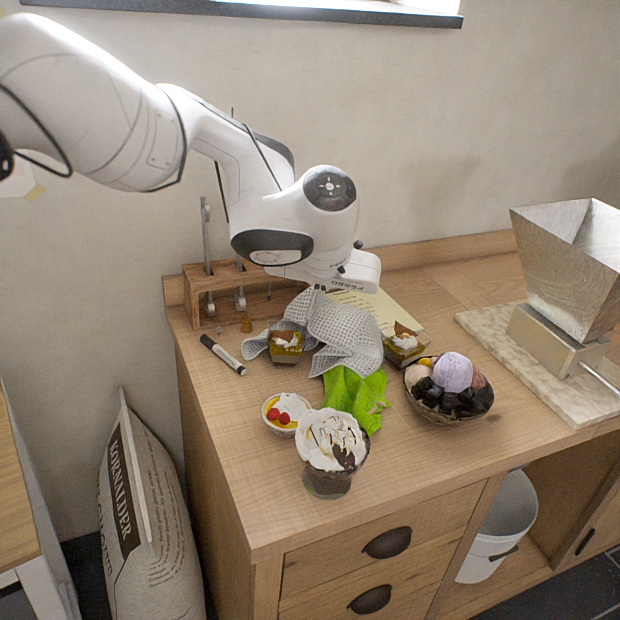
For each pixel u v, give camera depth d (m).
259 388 0.936
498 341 1.091
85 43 0.437
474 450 0.857
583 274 0.863
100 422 1.255
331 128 1.066
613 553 1.686
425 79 1.092
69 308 1.053
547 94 1.251
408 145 1.168
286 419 0.813
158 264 1.079
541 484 1.477
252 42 0.911
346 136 1.091
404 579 1.024
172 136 0.499
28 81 0.397
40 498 1.133
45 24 0.410
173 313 1.105
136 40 0.837
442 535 0.976
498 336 1.106
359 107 1.066
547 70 1.210
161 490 1.077
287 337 0.950
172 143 0.500
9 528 0.685
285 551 0.720
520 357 1.051
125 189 0.515
